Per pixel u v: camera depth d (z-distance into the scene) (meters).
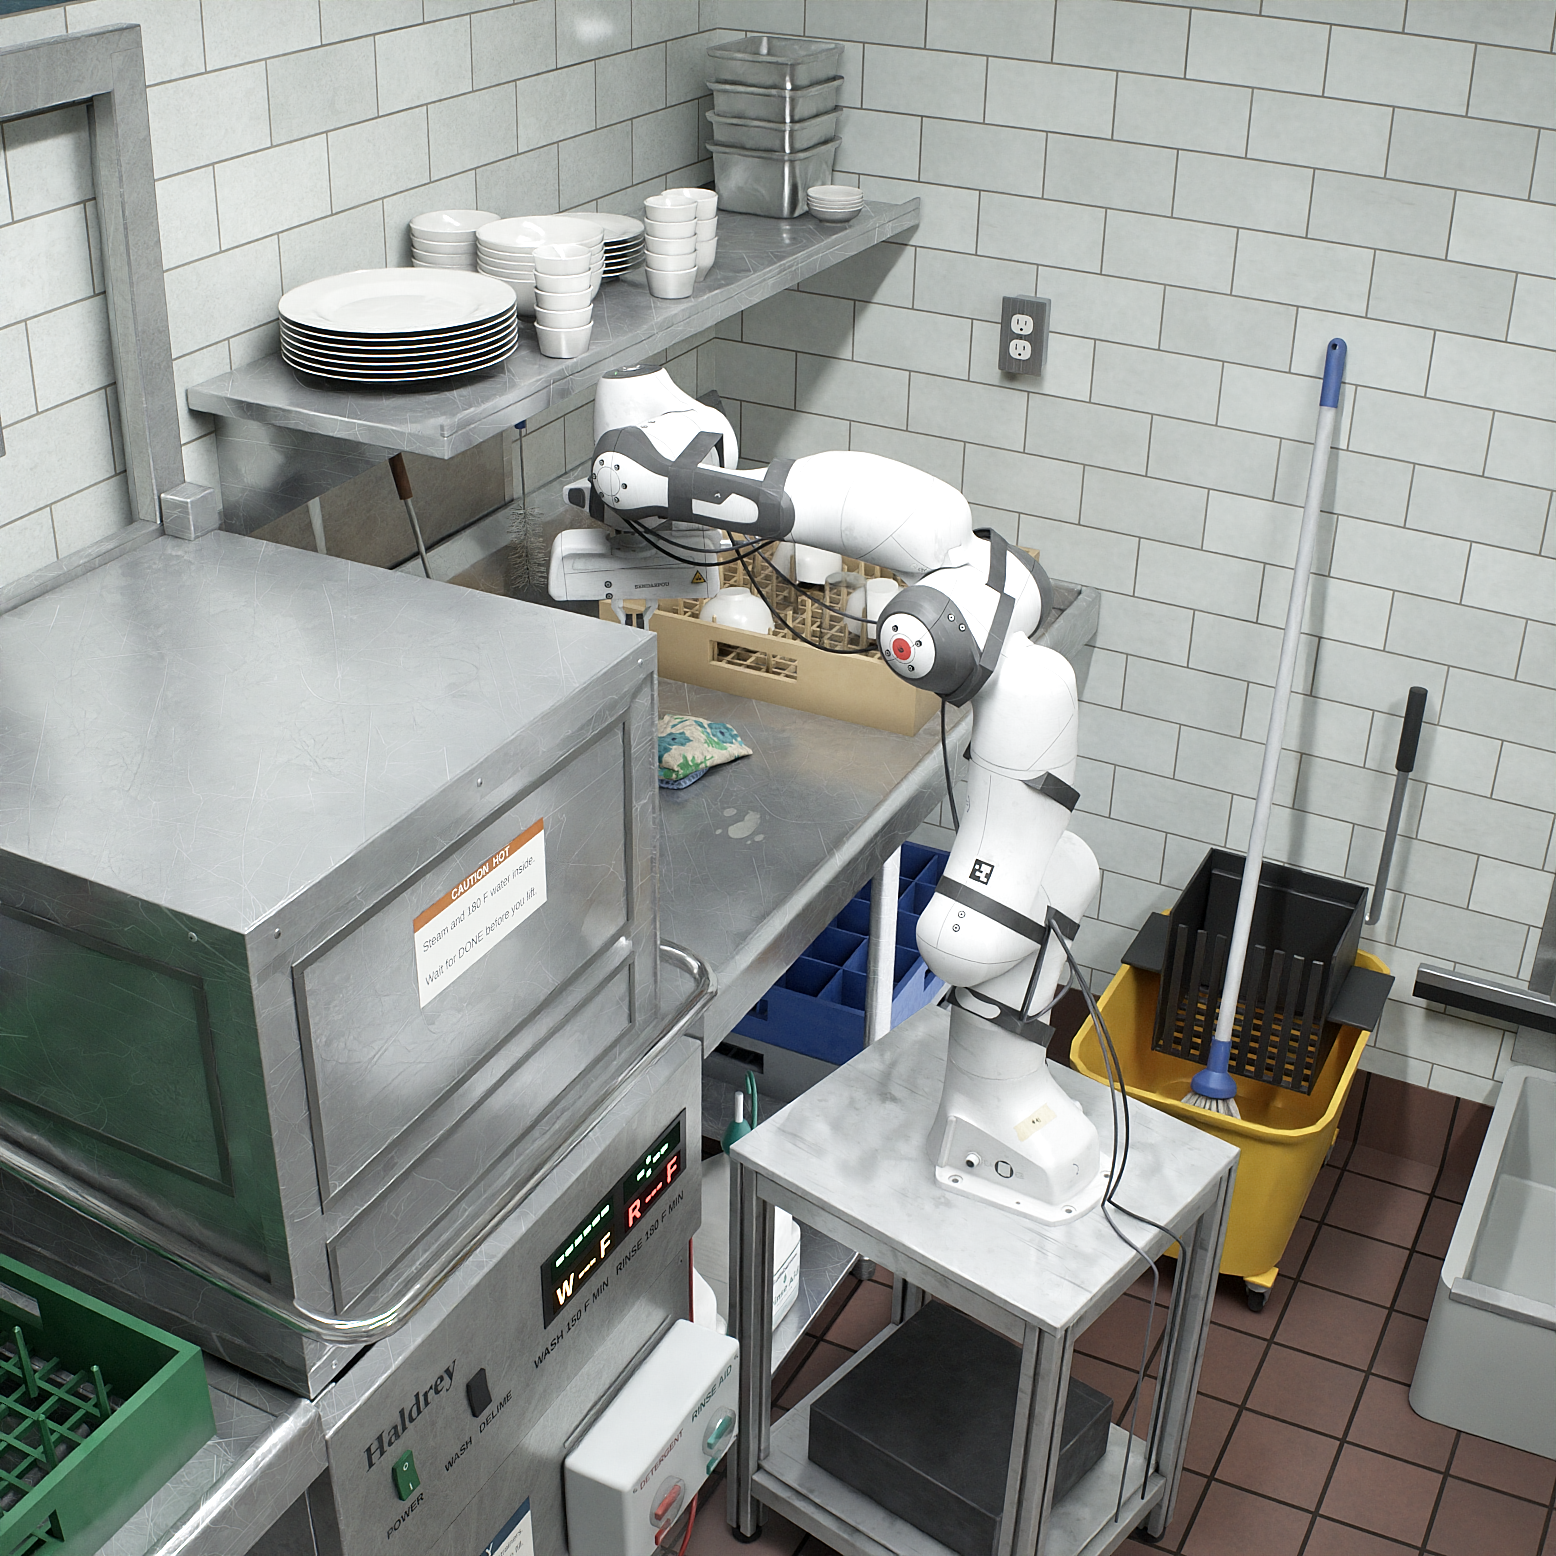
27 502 2.069
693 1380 2.271
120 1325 1.663
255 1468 1.608
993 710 2.059
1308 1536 2.688
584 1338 2.116
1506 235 2.710
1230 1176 2.382
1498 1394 2.797
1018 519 3.239
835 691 2.865
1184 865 3.370
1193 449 3.055
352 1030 1.660
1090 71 2.876
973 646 2.023
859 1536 2.511
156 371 2.098
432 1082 1.795
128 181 1.990
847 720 2.877
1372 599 3.025
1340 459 2.956
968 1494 2.433
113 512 2.189
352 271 2.460
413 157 2.511
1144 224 2.939
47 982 1.644
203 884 1.551
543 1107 1.999
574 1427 2.176
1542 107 2.616
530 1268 1.965
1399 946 3.250
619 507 2.200
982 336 3.132
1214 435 3.030
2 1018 1.699
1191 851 3.352
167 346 2.103
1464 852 3.129
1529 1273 3.089
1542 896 3.099
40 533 2.097
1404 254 2.786
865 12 2.989
